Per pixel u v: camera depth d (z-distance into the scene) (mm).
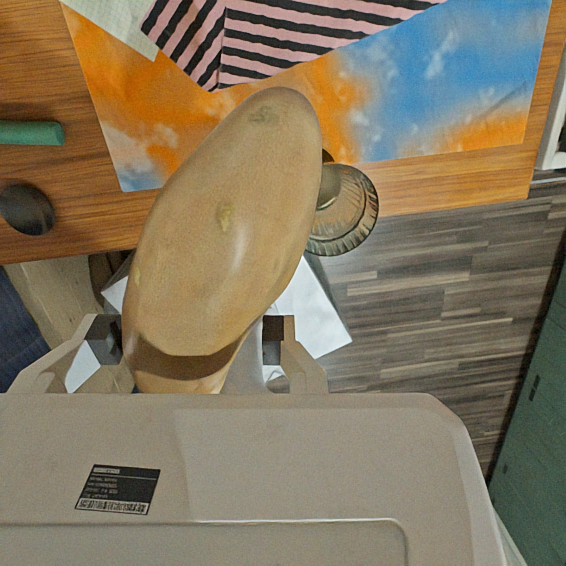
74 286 1040
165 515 89
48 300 914
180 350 126
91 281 1140
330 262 1505
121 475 95
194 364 131
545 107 428
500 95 416
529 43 392
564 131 436
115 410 109
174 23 357
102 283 1210
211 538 87
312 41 366
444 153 445
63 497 91
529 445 1858
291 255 119
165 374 137
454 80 404
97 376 1101
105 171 424
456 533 87
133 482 94
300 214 112
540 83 414
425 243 1496
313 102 404
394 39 380
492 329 1766
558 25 386
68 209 442
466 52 391
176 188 105
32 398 113
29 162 412
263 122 99
